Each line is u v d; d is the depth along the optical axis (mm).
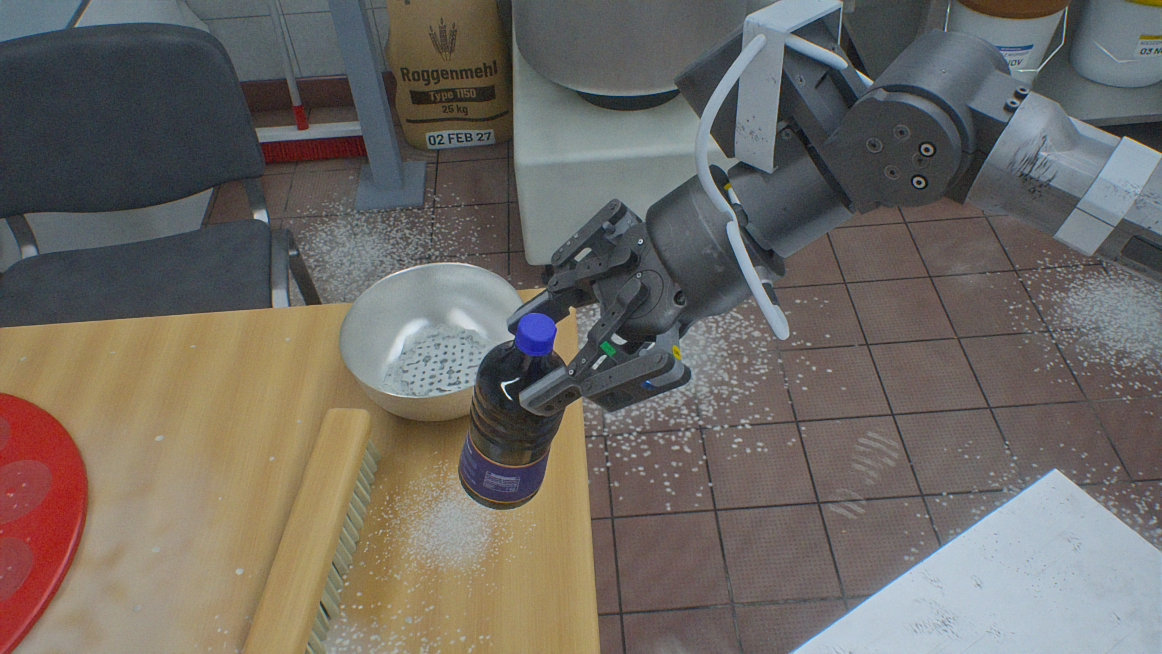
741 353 2137
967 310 2192
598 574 1773
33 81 1621
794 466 1918
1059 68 2458
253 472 859
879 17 2683
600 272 569
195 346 972
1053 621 765
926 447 1935
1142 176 410
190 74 1650
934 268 2293
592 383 540
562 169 2029
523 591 764
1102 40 2331
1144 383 2021
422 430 882
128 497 847
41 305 1647
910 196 448
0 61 1593
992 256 2311
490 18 2501
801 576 1751
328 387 924
